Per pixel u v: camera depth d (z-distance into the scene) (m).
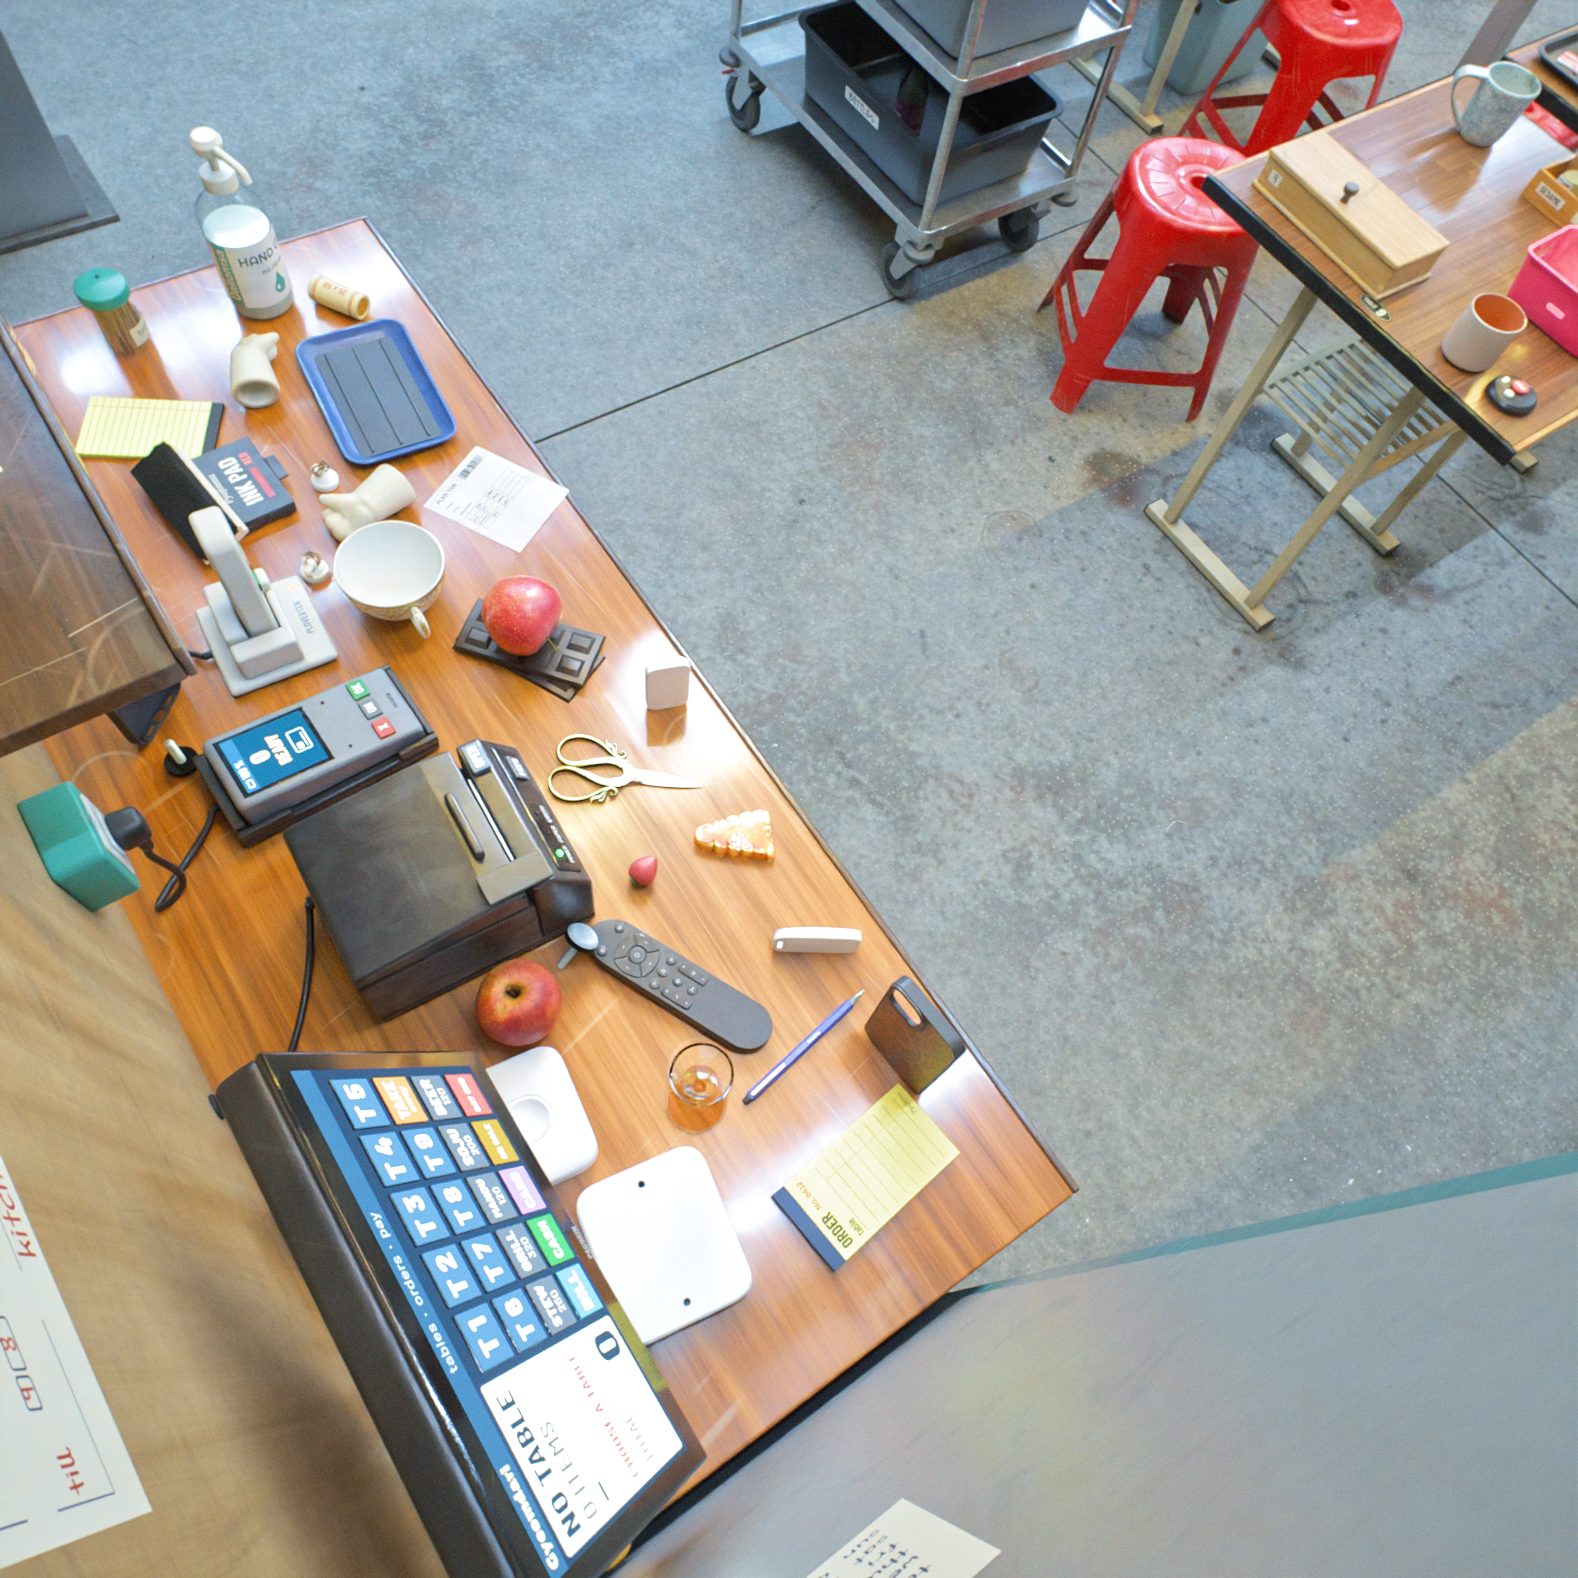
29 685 0.665
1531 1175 0.352
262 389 1.242
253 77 2.797
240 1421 0.592
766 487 2.425
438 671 1.129
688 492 2.396
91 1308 0.497
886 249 2.649
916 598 2.344
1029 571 2.407
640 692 1.144
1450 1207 0.366
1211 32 3.030
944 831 2.121
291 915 1.008
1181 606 2.412
